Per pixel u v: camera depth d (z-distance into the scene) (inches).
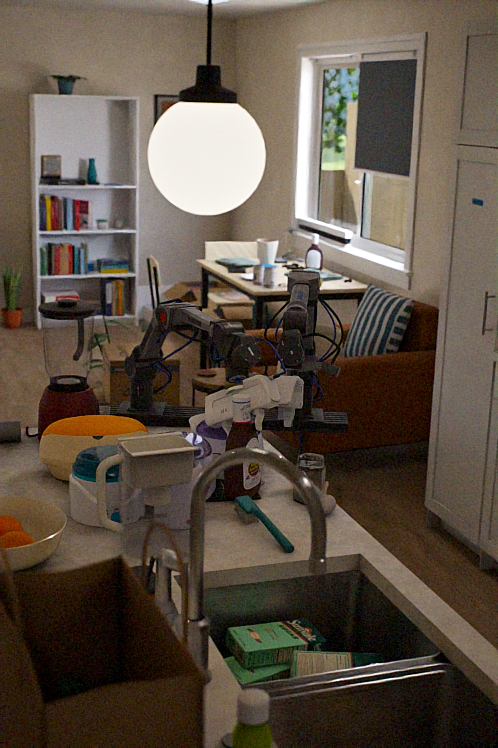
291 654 79.73
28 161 325.97
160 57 331.34
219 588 81.60
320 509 59.20
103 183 332.63
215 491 96.96
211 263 274.21
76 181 320.90
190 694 38.64
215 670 66.81
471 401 165.80
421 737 72.02
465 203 164.30
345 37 259.31
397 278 238.48
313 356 114.42
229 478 93.79
